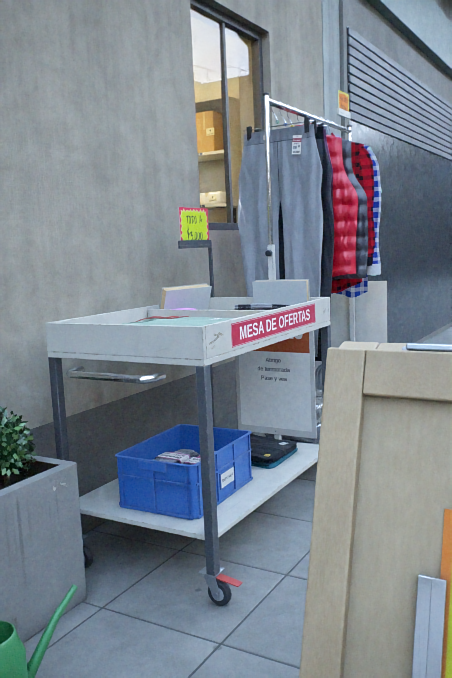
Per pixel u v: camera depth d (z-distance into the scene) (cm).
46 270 222.9
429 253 663.2
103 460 251.3
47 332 205.5
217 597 189.4
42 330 222.2
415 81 590.1
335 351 65.5
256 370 288.7
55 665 166.3
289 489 277.8
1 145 205.1
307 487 279.1
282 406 284.8
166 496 201.2
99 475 249.6
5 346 209.0
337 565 62.2
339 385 64.8
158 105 273.6
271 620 181.6
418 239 624.8
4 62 205.2
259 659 164.8
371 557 61.9
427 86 626.5
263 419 290.5
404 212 580.9
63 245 229.3
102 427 250.1
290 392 281.9
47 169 221.8
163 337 183.3
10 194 208.7
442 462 60.0
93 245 242.4
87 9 235.9
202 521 196.4
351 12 452.9
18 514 173.0
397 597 60.2
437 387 60.1
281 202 283.5
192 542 231.9
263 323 206.9
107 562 219.9
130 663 165.6
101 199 245.4
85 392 241.4
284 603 189.8
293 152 276.6
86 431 242.6
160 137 275.5
